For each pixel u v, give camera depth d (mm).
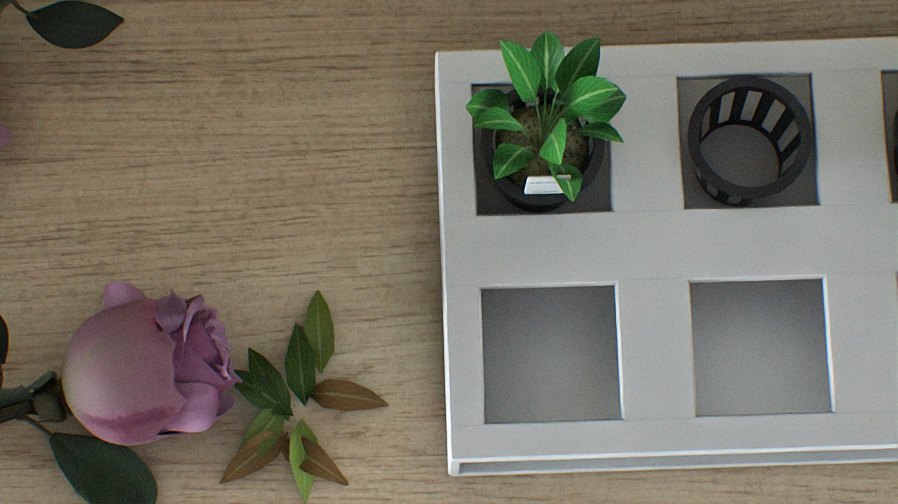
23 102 1195
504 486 1158
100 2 1206
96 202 1185
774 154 1189
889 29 1207
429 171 1190
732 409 1163
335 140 1193
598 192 1184
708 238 1137
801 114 1144
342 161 1191
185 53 1201
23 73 1198
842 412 1121
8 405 1140
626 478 1159
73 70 1199
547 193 1134
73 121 1194
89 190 1186
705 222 1138
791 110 1145
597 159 1138
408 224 1184
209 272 1178
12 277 1177
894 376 1124
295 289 1177
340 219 1184
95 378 1112
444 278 1133
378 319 1174
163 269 1178
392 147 1192
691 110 1193
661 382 1123
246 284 1177
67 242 1181
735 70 1154
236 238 1182
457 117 1148
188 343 1126
